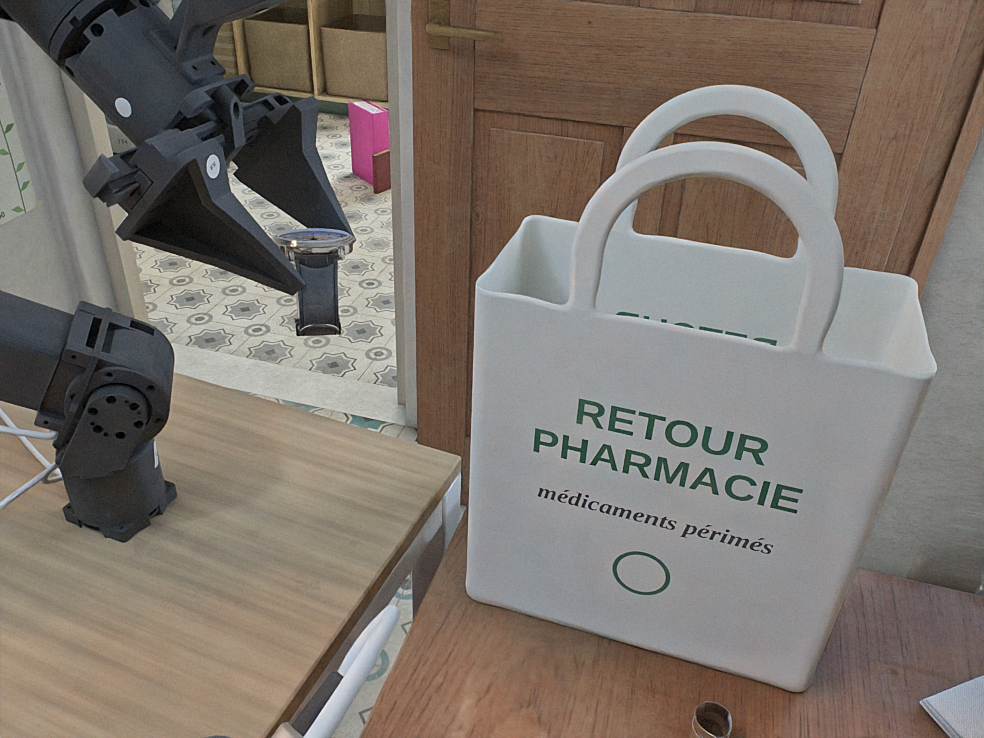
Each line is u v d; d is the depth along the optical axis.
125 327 0.527
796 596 0.471
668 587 0.499
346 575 0.535
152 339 0.534
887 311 0.478
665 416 0.437
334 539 0.562
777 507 0.444
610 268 0.519
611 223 0.390
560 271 0.531
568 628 0.547
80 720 0.442
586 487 0.479
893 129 1.216
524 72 1.327
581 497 0.485
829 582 0.457
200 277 2.780
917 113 1.196
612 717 0.492
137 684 0.462
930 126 1.201
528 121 1.375
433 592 0.568
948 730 0.489
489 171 1.436
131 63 0.388
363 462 0.631
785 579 0.468
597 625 0.536
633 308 0.529
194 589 0.521
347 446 0.646
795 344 0.392
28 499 0.583
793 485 0.433
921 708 0.505
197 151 0.364
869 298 0.477
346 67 4.226
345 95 4.312
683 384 0.423
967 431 1.526
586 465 0.471
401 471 0.624
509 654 0.528
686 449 0.443
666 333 0.411
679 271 0.505
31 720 0.441
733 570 0.476
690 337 0.408
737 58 1.227
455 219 1.501
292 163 0.459
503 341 0.445
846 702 0.507
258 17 4.390
